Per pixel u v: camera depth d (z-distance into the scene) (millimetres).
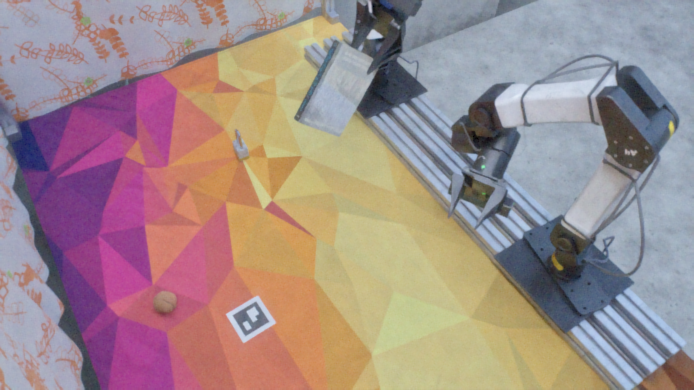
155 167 1279
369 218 1202
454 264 1135
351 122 1384
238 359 1001
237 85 1461
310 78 1485
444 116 1347
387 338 1032
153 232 1168
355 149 1328
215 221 1188
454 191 924
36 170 1266
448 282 1108
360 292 1090
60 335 915
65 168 1272
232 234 1169
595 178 862
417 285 1103
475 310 1071
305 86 1465
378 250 1152
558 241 985
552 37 2815
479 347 1025
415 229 1187
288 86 1463
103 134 1341
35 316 836
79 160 1287
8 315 748
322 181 1264
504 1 3013
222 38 1537
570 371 1000
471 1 2717
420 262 1136
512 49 2747
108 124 1362
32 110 1354
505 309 1074
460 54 2713
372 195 1242
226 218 1194
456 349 1022
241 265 1122
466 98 2516
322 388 972
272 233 1172
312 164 1295
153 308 1060
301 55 1545
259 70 1501
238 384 973
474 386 980
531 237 1113
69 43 1310
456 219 1192
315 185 1256
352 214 1208
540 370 1000
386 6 941
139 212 1199
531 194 2176
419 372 993
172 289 1086
